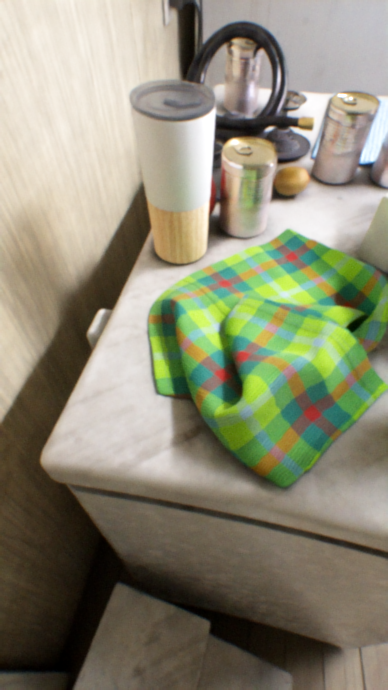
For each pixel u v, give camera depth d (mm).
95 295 740
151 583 802
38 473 641
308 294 493
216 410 342
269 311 428
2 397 511
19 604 674
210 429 371
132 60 778
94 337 477
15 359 523
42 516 686
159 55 931
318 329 395
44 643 813
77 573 918
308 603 627
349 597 529
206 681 755
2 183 454
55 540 760
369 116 596
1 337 488
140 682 592
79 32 582
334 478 346
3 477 548
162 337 438
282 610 735
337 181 666
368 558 381
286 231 557
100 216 713
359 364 395
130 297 483
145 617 633
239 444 338
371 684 929
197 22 1018
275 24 995
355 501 335
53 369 626
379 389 401
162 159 409
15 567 633
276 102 765
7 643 664
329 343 379
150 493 362
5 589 619
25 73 476
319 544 382
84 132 621
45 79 513
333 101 617
